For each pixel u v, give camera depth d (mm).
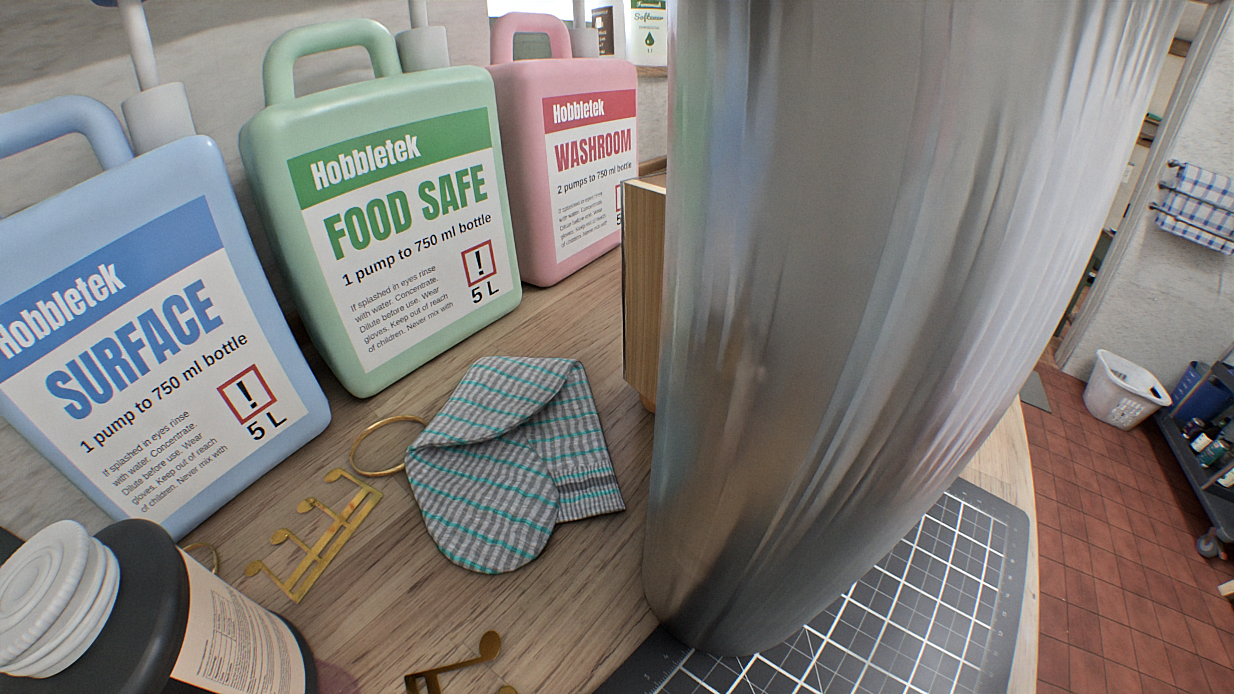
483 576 186
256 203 236
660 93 749
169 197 130
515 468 231
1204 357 805
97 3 81
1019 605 126
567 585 183
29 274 77
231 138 249
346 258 234
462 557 190
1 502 120
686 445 89
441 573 186
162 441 153
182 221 140
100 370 116
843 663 133
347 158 209
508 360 300
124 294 122
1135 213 926
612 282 430
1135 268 994
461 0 368
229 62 217
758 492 74
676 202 69
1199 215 647
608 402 288
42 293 84
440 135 253
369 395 287
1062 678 480
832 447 59
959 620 133
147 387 141
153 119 126
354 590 172
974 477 203
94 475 115
